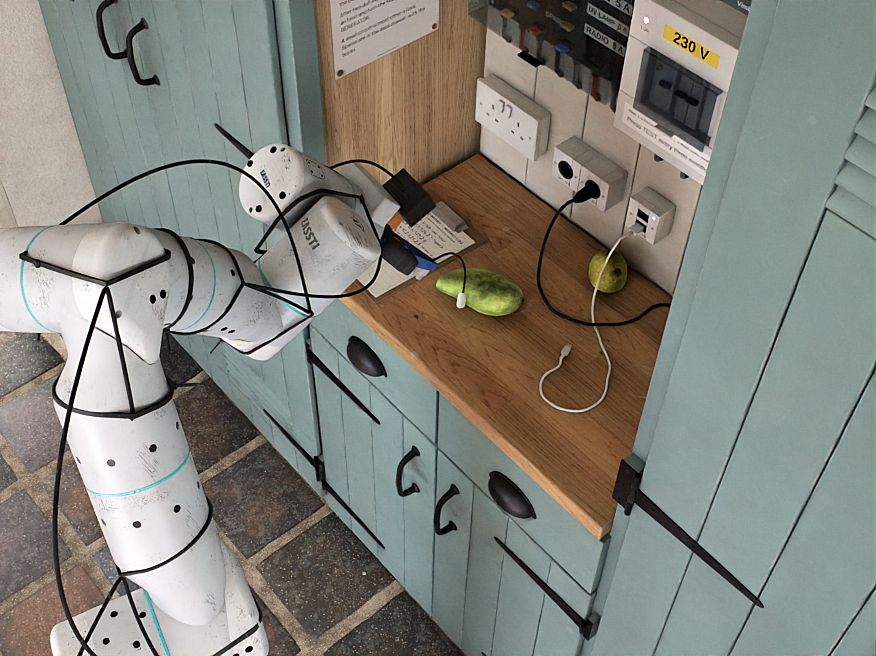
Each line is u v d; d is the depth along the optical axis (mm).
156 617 1205
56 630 1110
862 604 1175
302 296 1255
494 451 1689
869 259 932
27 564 2482
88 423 1000
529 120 1826
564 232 1918
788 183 959
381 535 2326
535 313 1796
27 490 2611
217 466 2655
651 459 1354
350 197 1411
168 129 2102
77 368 910
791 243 992
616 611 1638
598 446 1627
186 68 1883
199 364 2779
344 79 1717
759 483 1208
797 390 1084
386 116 1838
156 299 1006
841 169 912
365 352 1867
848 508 1113
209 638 1109
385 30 1711
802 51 879
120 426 1004
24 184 2634
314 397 2252
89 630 1052
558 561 1707
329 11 1610
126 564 1074
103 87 2279
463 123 1993
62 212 2761
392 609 2412
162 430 1032
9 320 1016
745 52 947
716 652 1467
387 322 1784
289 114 1701
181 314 1163
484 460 1734
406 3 1706
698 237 1112
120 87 2195
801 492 1159
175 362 2859
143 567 1068
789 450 1140
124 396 998
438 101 1906
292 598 2428
